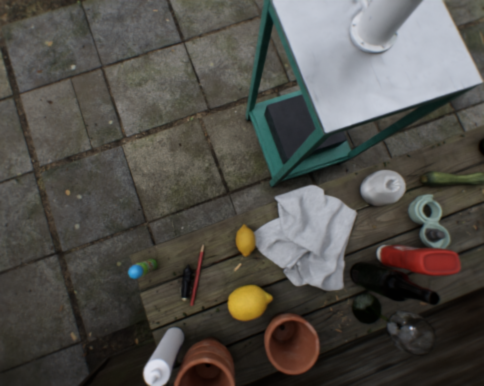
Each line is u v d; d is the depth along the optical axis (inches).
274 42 62.07
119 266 54.42
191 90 60.12
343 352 26.13
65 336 52.44
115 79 60.22
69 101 59.26
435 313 27.62
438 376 19.54
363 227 25.59
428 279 25.00
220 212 56.34
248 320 24.24
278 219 25.49
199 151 58.11
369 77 26.16
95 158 57.54
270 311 24.38
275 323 20.47
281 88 60.73
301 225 24.30
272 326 20.44
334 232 25.26
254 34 62.40
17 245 54.72
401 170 26.45
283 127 48.81
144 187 56.81
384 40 25.55
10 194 56.13
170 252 24.98
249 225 25.44
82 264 54.36
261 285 24.69
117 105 59.34
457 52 26.70
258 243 25.08
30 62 60.45
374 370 22.71
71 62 60.62
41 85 59.79
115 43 61.46
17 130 58.14
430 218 25.17
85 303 53.32
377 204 24.49
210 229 25.33
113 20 62.29
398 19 22.95
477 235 25.66
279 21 27.22
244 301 21.78
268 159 52.60
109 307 53.29
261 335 24.07
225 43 61.93
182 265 24.83
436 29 27.03
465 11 64.06
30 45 61.03
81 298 53.44
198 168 57.58
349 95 25.86
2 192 56.17
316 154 52.30
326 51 26.49
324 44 26.59
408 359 22.57
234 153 58.18
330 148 51.74
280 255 25.00
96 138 58.18
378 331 28.02
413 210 25.14
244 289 22.56
